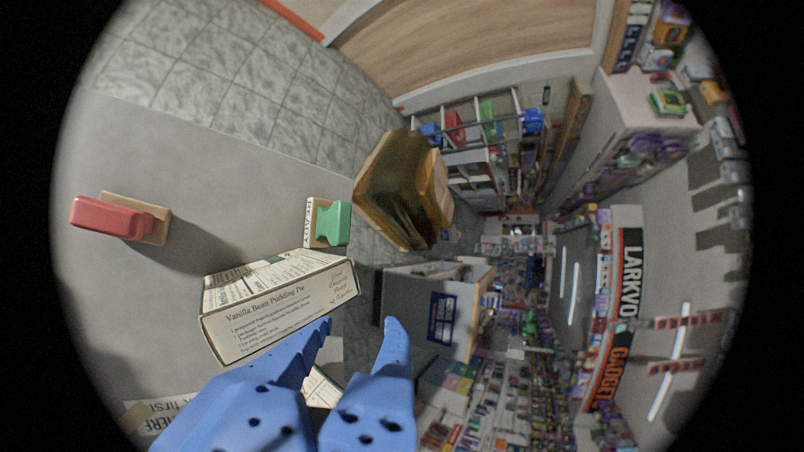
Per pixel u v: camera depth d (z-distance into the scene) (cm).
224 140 11.4
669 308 56.3
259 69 72.1
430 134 177.8
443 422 156.5
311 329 7.7
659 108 44.1
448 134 178.9
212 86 53.2
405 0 76.0
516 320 452.1
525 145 217.5
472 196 343.8
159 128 6.4
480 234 586.4
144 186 6.0
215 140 10.7
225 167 11.7
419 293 127.8
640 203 116.7
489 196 327.3
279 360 5.1
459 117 183.4
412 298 130.4
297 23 81.5
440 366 239.8
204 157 10.1
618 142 84.3
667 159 59.1
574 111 117.0
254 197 14.1
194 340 8.0
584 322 176.9
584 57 75.6
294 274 10.5
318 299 10.8
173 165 7.9
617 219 132.2
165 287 7.1
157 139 6.5
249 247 13.6
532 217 568.7
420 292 127.5
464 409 163.7
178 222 8.5
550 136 171.8
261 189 14.7
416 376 220.1
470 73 133.1
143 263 5.8
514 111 159.2
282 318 8.5
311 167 19.4
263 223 14.9
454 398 176.5
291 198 17.4
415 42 111.2
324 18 81.9
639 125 60.2
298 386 5.2
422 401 199.0
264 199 15.0
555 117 154.0
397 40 110.1
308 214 18.0
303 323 9.6
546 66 99.3
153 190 6.7
